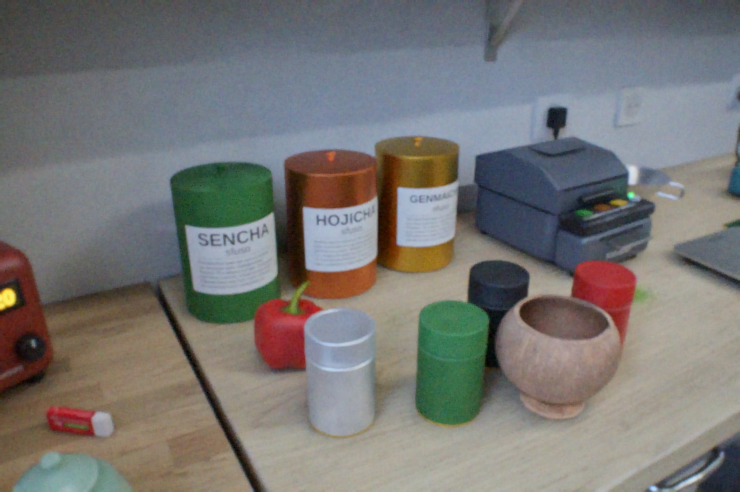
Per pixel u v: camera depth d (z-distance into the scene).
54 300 0.800
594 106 1.197
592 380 0.533
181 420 0.580
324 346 0.520
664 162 1.387
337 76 0.893
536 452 0.541
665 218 1.081
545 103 1.114
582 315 0.616
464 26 0.973
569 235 0.841
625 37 1.172
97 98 0.739
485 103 1.053
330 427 0.556
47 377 0.641
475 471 0.520
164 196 0.826
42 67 0.696
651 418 0.582
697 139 1.423
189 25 0.762
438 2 0.933
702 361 0.669
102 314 0.766
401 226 0.851
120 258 0.826
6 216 0.733
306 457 0.536
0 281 0.562
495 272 0.647
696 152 1.440
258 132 0.862
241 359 0.676
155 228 0.836
